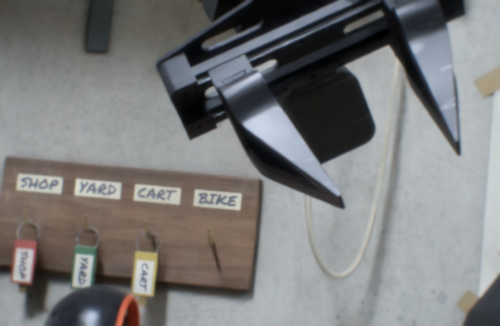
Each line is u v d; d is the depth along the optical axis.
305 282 0.990
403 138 0.995
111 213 1.010
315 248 0.917
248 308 0.994
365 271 0.984
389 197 0.990
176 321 1.002
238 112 0.454
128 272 1.001
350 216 0.992
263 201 1.005
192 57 0.497
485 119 0.987
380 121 0.999
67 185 1.019
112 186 1.013
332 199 0.435
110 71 1.040
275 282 0.994
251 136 0.489
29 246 0.997
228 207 0.996
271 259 0.997
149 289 0.977
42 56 1.051
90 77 1.042
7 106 1.050
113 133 1.032
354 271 0.986
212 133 1.019
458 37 0.999
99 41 1.038
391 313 0.977
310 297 0.988
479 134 0.986
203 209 0.999
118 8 1.047
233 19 0.489
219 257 0.992
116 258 1.004
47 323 0.886
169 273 0.996
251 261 0.988
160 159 1.023
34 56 1.052
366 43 0.503
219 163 1.015
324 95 0.570
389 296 0.979
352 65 1.009
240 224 0.993
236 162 1.013
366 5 0.485
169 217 1.003
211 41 1.030
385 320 0.977
